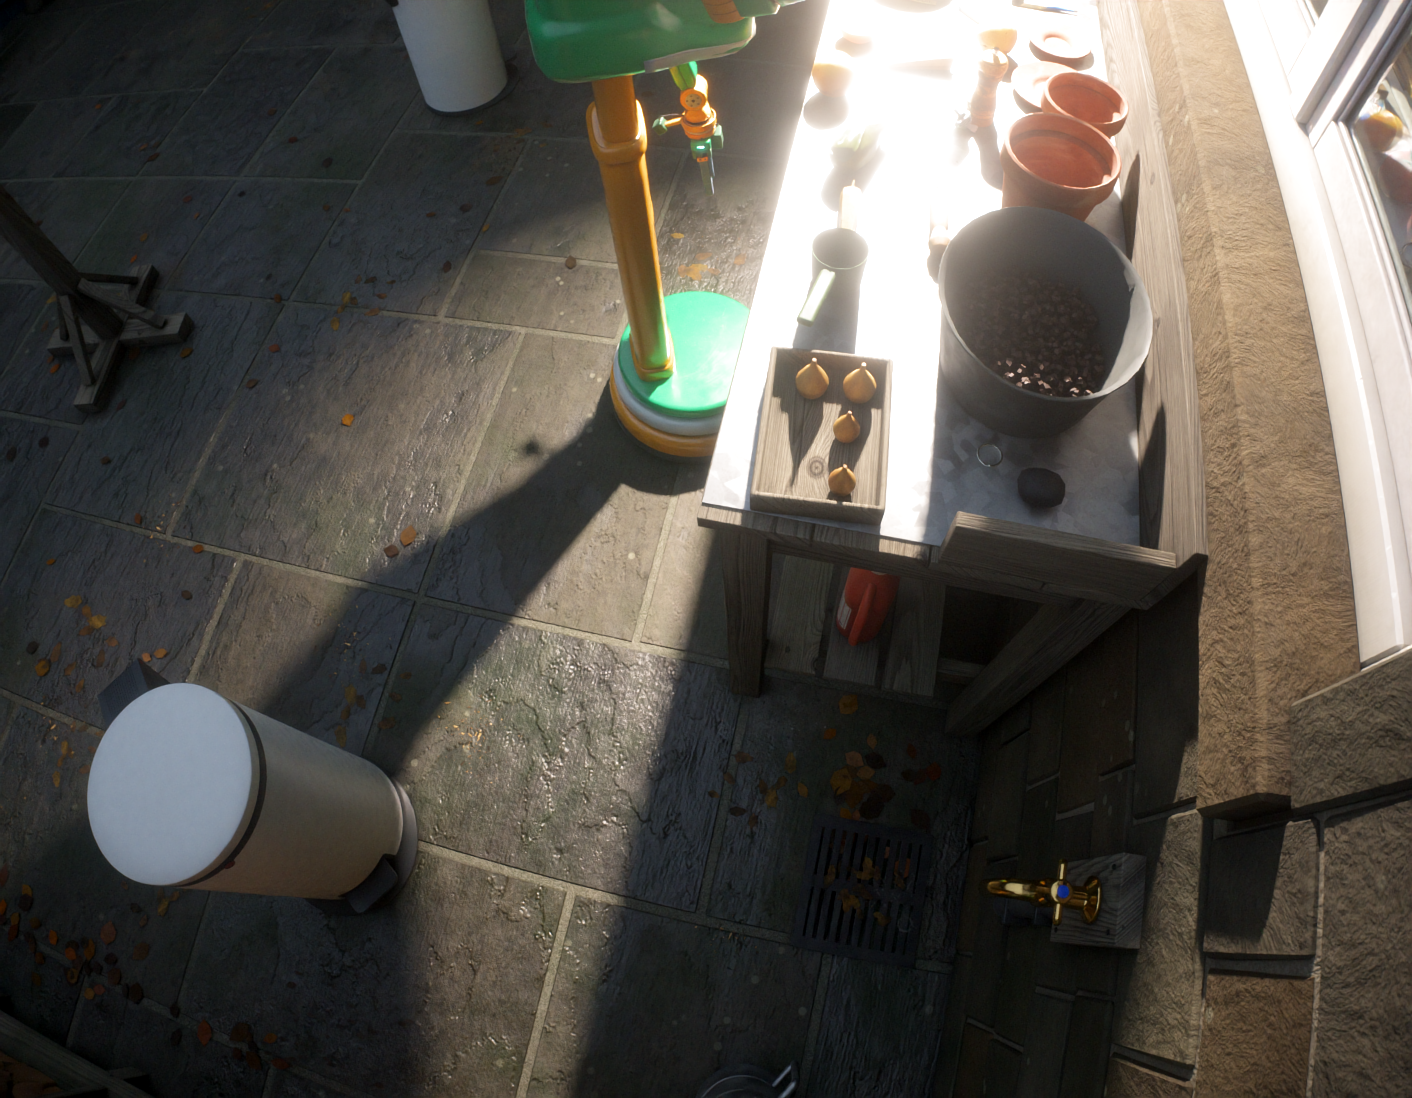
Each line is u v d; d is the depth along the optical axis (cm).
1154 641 89.5
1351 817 48.7
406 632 178.3
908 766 162.2
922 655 147.1
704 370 182.2
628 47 100.8
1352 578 64.3
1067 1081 82.2
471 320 214.9
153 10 311.6
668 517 187.8
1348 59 72.5
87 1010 143.1
